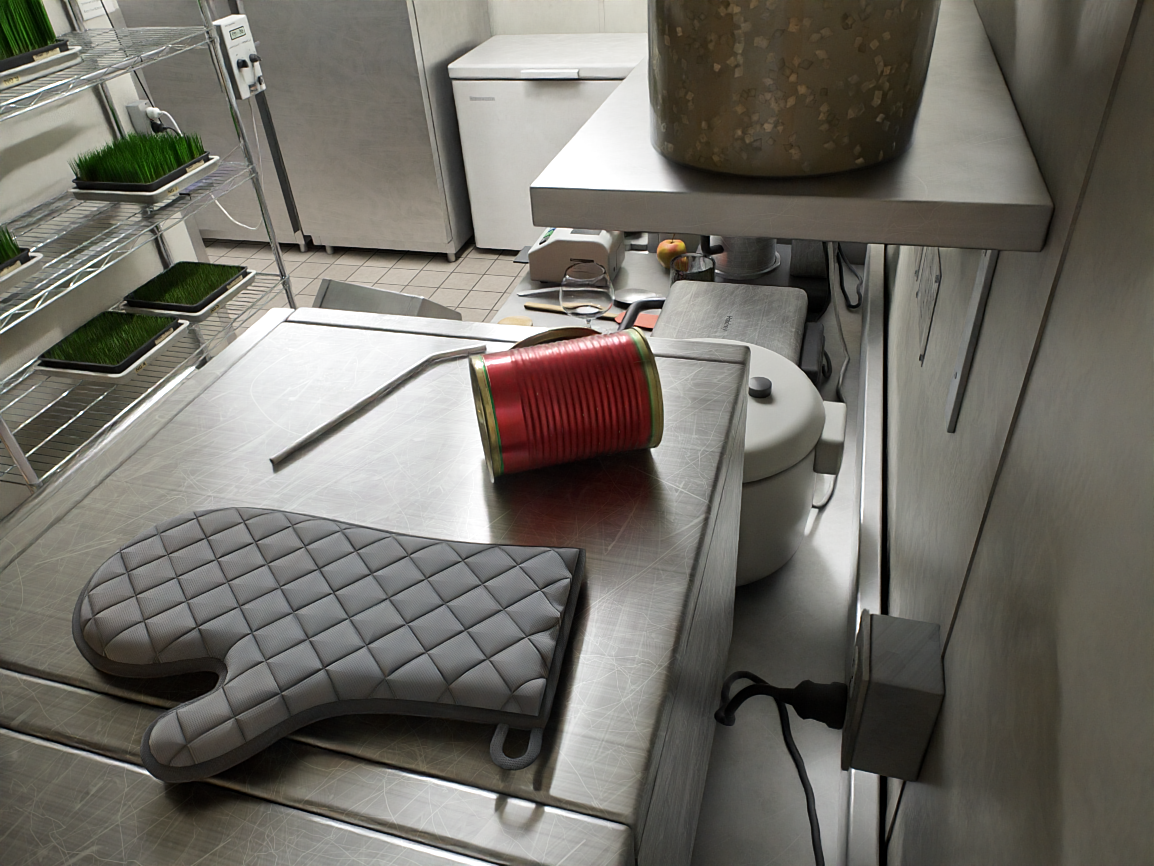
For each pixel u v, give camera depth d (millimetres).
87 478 625
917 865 547
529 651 428
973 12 742
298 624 453
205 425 665
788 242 1723
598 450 560
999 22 628
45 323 2382
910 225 427
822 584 1010
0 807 409
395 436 634
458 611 452
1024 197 413
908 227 428
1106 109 338
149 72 3740
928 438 733
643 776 398
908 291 1069
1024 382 416
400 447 622
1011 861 347
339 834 385
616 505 553
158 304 2469
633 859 385
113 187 2256
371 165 3692
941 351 719
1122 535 271
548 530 538
